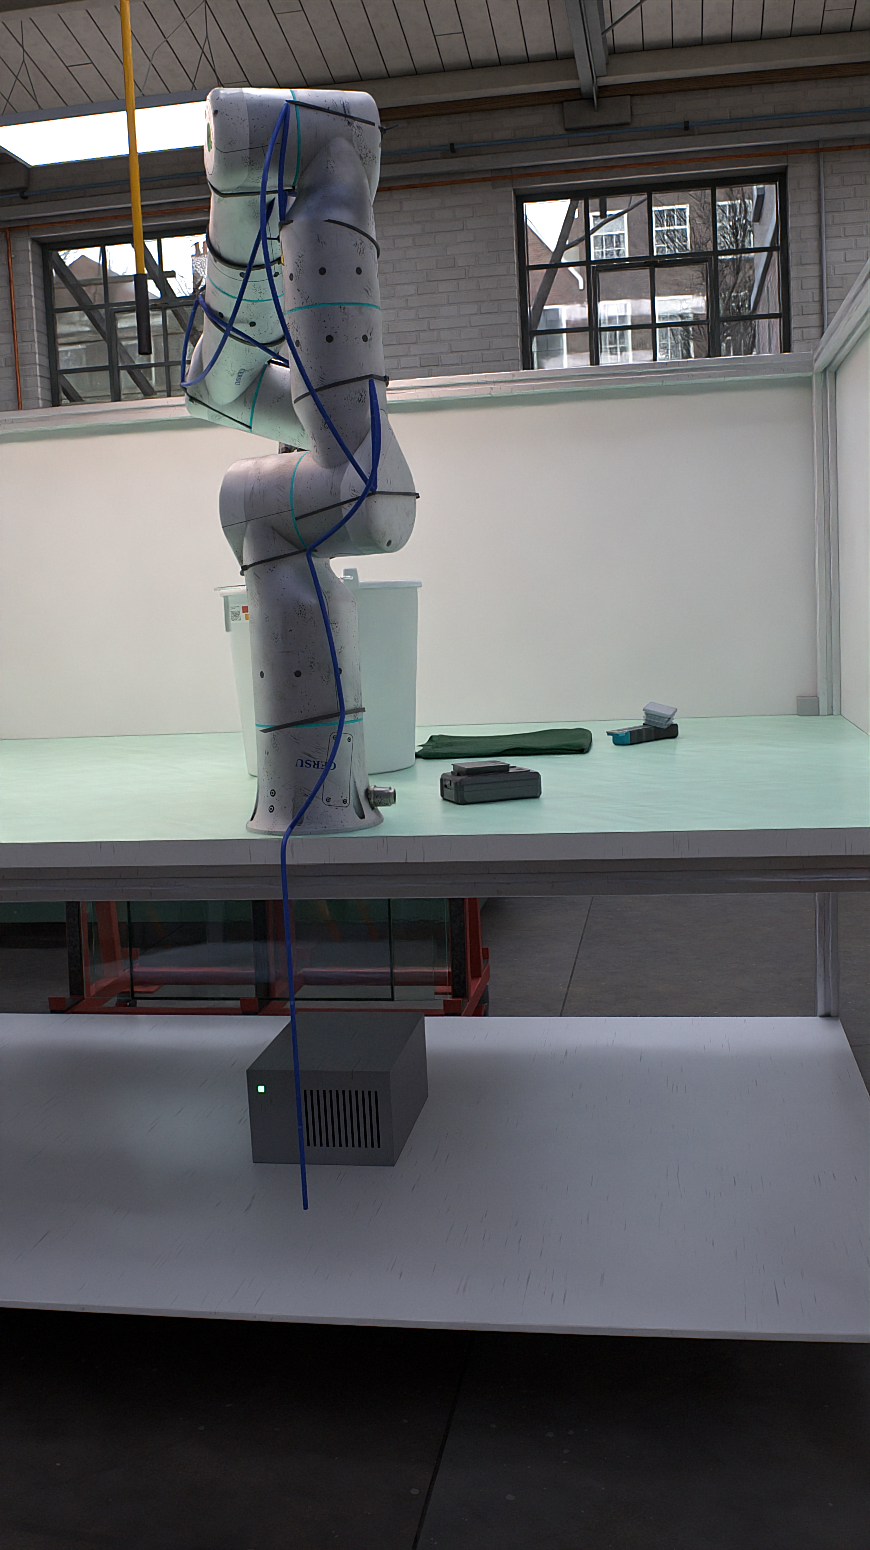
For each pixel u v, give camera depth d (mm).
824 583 2601
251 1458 1740
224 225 1540
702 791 1720
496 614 2748
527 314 7294
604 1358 1939
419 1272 1741
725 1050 2530
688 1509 1600
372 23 6514
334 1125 2082
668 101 6892
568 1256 1765
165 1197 2000
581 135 6934
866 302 1922
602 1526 1579
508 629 2748
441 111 7037
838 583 2597
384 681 2031
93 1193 2023
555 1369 1917
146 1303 1689
